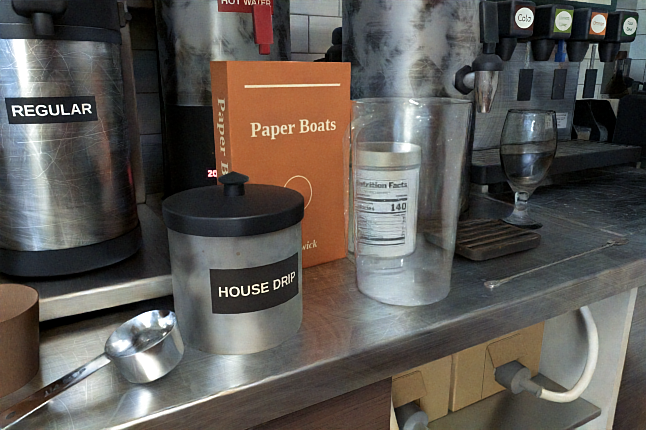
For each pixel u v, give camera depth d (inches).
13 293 16.68
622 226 30.58
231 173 17.47
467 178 30.87
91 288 18.87
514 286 22.42
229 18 27.92
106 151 20.03
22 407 13.88
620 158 47.30
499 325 20.92
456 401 30.54
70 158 18.98
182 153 30.70
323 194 24.12
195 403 14.59
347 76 23.45
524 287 22.31
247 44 28.63
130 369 14.93
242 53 28.63
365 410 18.92
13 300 16.72
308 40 43.36
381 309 20.25
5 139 18.23
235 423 15.43
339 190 24.68
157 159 38.86
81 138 19.10
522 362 33.08
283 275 17.00
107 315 19.73
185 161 30.70
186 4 27.81
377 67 27.88
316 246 24.57
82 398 14.72
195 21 27.93
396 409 27.10
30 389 15.13
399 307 20.42
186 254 16.33
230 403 15.16
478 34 28.34
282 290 17.10
